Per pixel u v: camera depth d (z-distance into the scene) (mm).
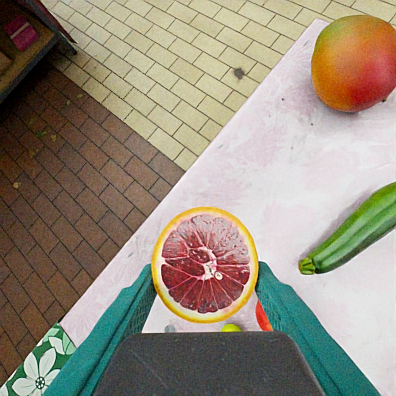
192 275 122
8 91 1424
